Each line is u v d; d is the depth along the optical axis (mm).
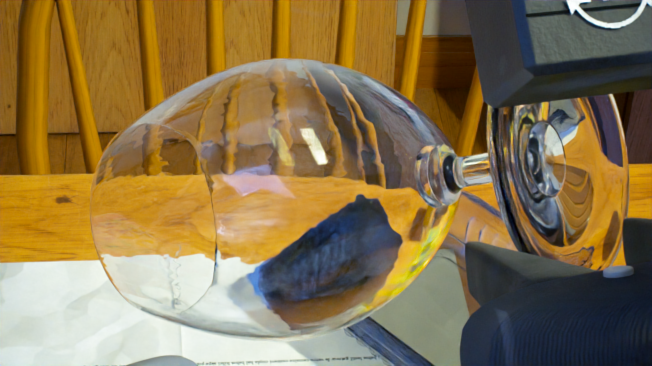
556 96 283
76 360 885
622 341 287
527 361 292
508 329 293
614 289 293
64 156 2236
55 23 2188
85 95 1235
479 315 302
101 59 2217
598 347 289
